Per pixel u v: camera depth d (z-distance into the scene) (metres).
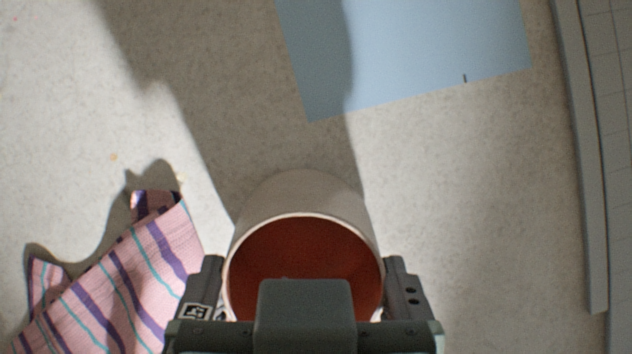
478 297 0.358
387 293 0.250
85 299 0.340
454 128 0.324
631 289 0.349
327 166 0.329
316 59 0.310
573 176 0.335
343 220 0.253
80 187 0.328
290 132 0.322
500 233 0.345
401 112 0.320
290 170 0.316
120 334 0.343
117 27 0.300
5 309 0.353
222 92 0.314
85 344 0.339
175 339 0.190
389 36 0.307
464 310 0.361
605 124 0.313
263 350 0.162
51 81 0.307
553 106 0.321
